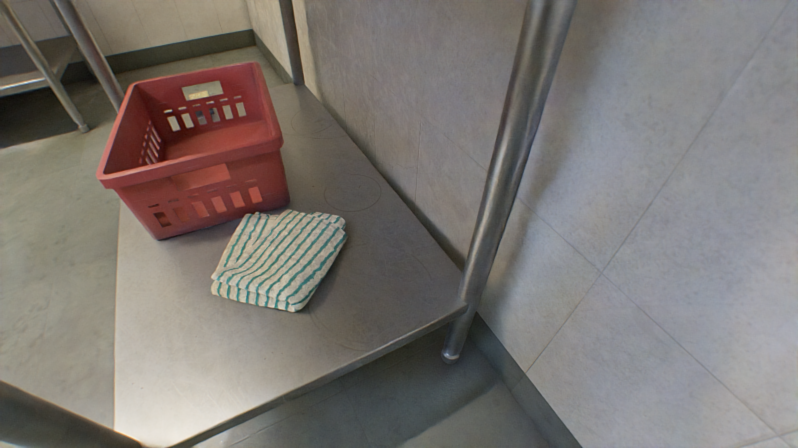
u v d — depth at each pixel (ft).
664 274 1.023
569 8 0.794
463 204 1.961
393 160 2.622
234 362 1.527
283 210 2.224
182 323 1.654
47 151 4.128
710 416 1.020
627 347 1.242
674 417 1.143
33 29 4.945
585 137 1.118
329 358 1.555
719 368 0.952
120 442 1.158
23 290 2.666
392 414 2.109
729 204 0.805
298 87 3.512
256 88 2.786
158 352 1.545
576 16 0.990
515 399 2.171
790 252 0.723
